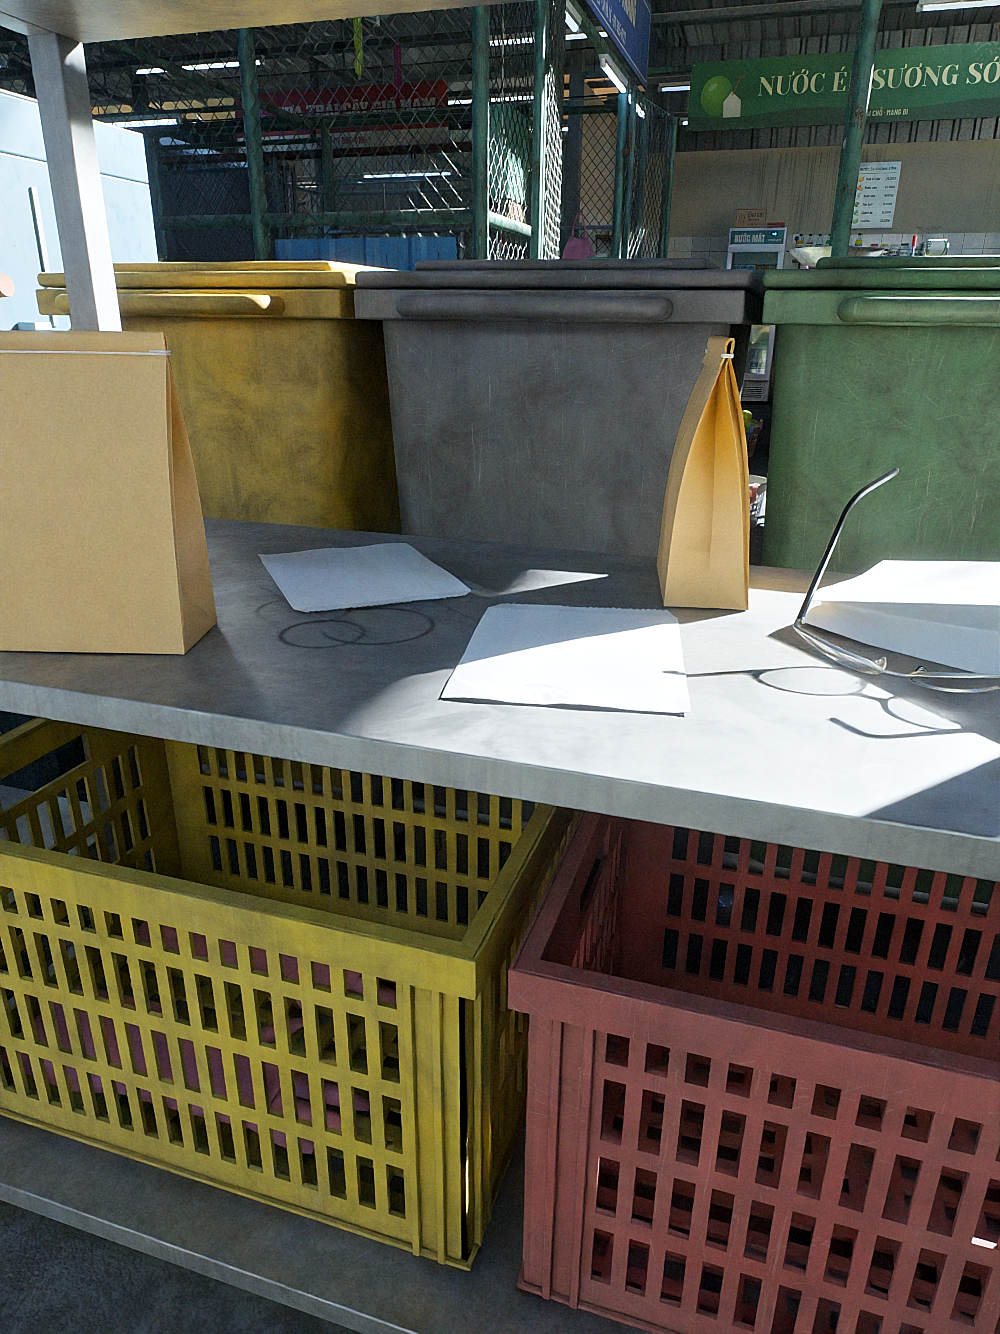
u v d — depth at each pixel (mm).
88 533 536
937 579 625
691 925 878
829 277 947
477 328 1087
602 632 601
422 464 1178
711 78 6534
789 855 1233
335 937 558
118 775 1097
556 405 1093
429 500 1195
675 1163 551
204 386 1233
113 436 526
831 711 490
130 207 1555
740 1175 538
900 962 823
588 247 5888
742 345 1277
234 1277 658
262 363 1193
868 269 937
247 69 3177
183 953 625
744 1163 534
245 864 1037
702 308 986
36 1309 758
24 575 545
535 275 1038
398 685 518
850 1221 525
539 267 1096
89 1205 699
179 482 565
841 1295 546
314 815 981
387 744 449
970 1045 829
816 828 393
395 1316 624
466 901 1320
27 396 525
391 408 1176
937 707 497
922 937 806
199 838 1046
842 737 459
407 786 926
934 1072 459
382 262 3255
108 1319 751
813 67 6323
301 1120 652
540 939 550
